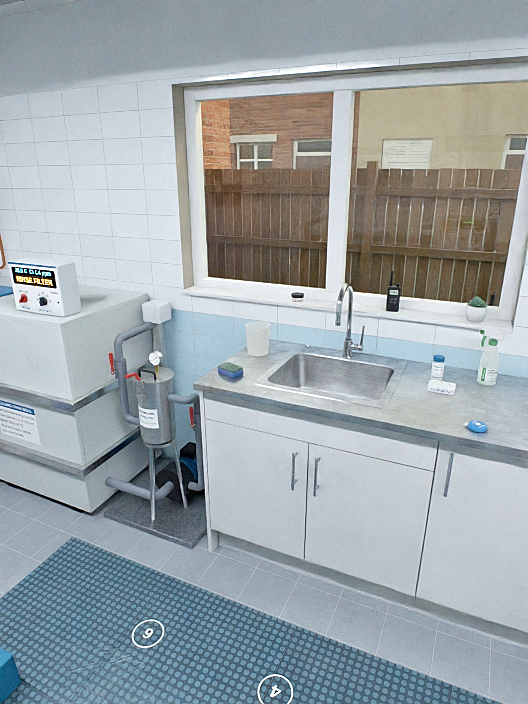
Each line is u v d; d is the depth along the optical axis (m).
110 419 2.501
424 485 1.684
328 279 2.306
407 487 1.715
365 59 1.844
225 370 1.986
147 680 1.687
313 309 2.279
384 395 1.813
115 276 2.724
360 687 1.665
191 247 2.567
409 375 1.997
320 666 1.739
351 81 1.981
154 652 1.789
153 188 2.432
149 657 1.770
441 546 1.735
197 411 2.310
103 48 2.295
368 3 1.778
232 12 1.993
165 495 2.449
